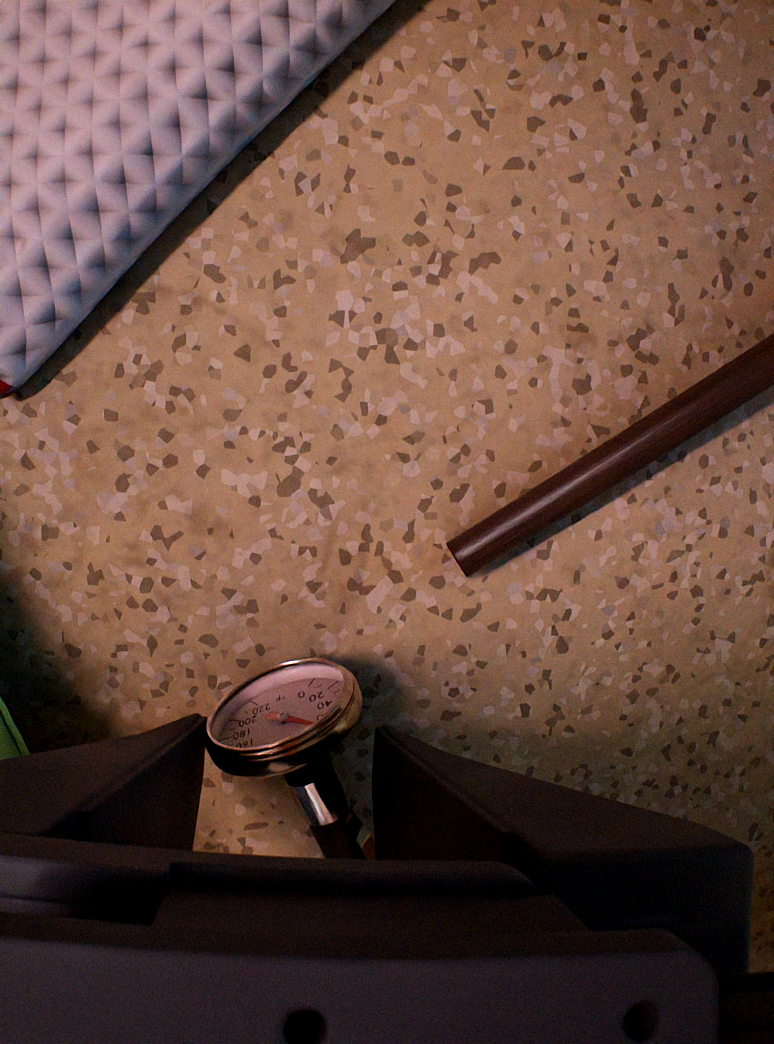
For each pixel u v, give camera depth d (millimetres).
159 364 118
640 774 146
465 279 121
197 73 99
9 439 118
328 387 122
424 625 133
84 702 129
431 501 129
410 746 107
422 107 114
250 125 107
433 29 112
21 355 110
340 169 115
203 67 99
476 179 118
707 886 56
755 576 140
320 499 126
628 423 130
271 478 125
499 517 123
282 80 105
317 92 112
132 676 129
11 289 104
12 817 54
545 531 132
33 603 124
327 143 114
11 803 58
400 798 104
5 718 112
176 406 120
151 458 122
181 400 120
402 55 112
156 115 100
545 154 118
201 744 121
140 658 129
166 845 93
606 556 135
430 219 119
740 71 119
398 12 111
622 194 121
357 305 120
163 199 107
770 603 141
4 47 100
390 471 127
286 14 99
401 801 103
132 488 122
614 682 141
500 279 122
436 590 132
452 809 79
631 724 143
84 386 118
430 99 114
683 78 118
